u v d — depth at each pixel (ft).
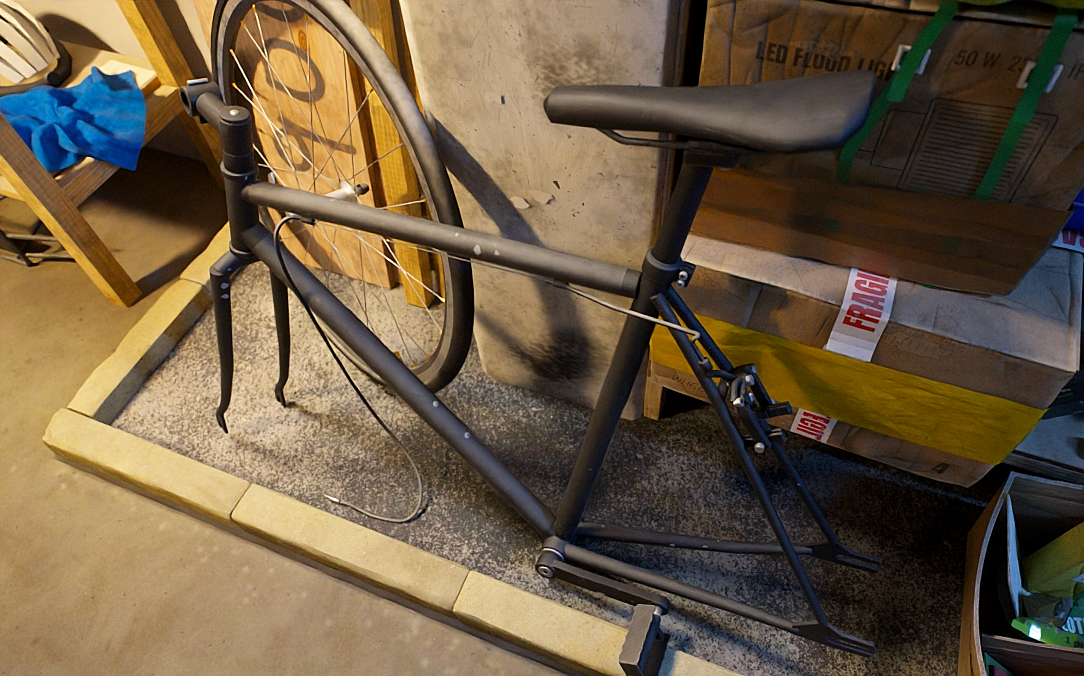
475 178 3.049
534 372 4.093
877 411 2.880
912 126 2.129
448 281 3.139
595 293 3.347
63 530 3.968
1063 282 2.559
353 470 4.012
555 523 3.552
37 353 4.707
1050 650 2.870
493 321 3.851
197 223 5.358
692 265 2.415
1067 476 3.163
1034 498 3.228
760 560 3.614
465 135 2.882
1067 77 1.876
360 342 3.237
